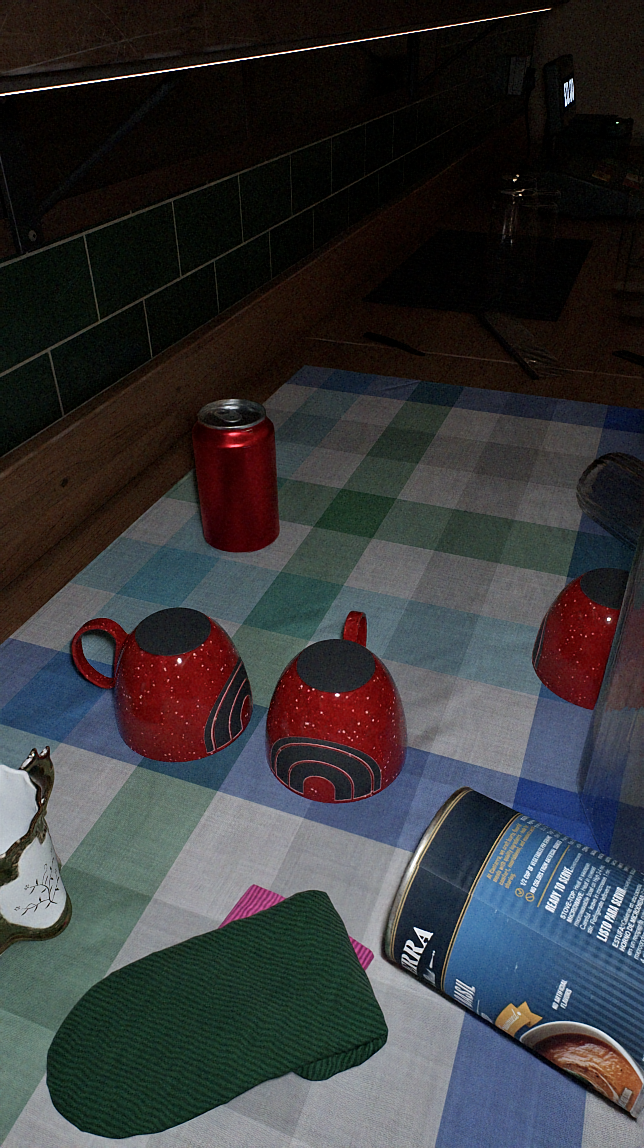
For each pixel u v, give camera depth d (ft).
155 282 2.639
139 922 1.366
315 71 3.444
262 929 1.301
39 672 1.873
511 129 7.411
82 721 1.745
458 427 2.919
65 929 1.358
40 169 2.056
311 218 3.723
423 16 2.269
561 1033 1.045
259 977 1.250
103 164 2.278
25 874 1.250
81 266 2.281
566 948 1.049
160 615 1.669
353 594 2.107
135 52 1.135
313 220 3.749
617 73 7.821
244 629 1.993
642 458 2.709
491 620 2.014
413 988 1.272
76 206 2.203
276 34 1.502
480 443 2.813
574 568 2.194
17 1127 1.127
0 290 2.014
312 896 1.329
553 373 3.318
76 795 1.583
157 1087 1.151
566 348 3.571
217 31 1.317
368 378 3.301
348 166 4.023
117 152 2.325
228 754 1.664
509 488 2.554
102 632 1.989
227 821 1.529
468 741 1.688
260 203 3.220
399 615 2.033
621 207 5.484
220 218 2.949
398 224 4.773
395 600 2.084
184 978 1.247
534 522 2.388
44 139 2.049
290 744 1.526
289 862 1.456
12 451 2.158
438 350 3.569
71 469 2.313
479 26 5.853
